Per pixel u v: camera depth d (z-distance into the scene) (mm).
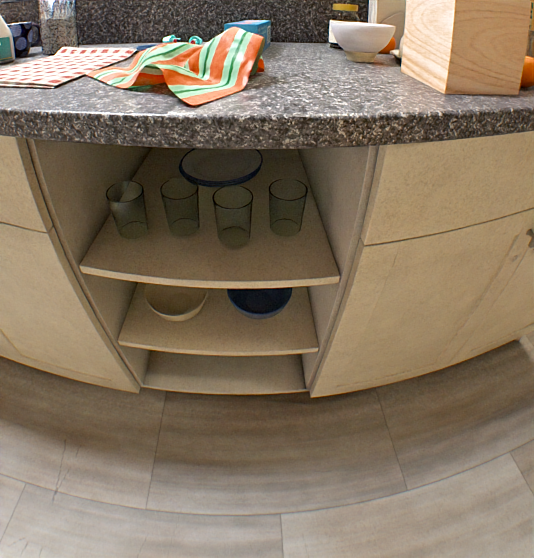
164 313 501
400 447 373
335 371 443
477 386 471
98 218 458
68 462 308
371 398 517
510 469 258
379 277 357
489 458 293
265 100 304
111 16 817
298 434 440
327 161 503
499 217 351
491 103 292
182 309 526
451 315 424
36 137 258
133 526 224
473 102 297
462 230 345
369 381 478
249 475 344
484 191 328
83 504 240
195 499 288
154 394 528
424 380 536
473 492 243
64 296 357
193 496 293
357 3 836
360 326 393
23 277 357
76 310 367
